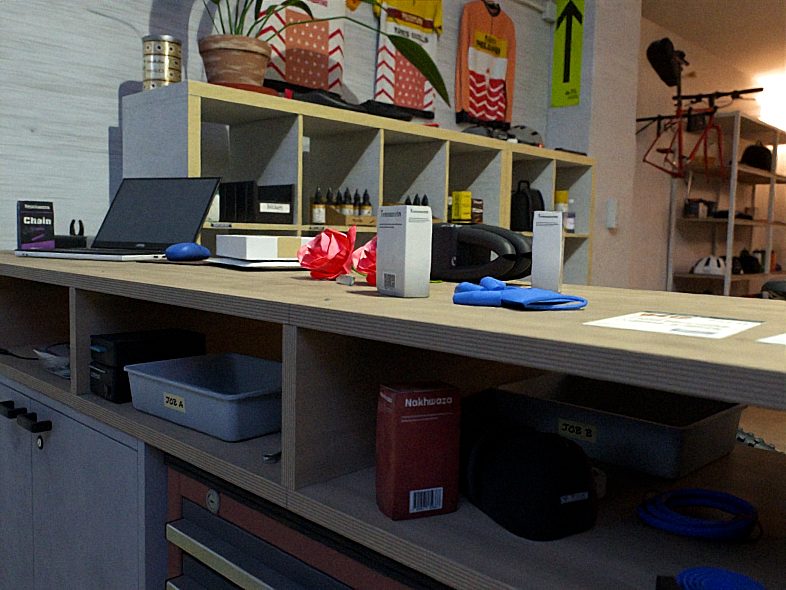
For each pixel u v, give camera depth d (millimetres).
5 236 2002
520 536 602
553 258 834
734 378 401
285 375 698
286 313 691
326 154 2572
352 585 670
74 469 1096
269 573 753
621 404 965
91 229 2177
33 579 1248
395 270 776
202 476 849
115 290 956
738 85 6171
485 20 3442
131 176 2093
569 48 3866
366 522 624
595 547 584
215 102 1959
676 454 740
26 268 1193
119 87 2208
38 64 2032
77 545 1100
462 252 1040
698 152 5628
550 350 484
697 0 4407
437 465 637
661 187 5170
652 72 4924
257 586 739
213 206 2007
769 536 614
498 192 2896
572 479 597
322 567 700
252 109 2059
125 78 2220
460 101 3380
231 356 1115
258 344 1304
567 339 483
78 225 2148
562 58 3899
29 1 2003
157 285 873
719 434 807
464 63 3348
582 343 468
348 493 692
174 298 844
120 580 995
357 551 657
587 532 614
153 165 1996
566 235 3299
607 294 880
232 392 1099
